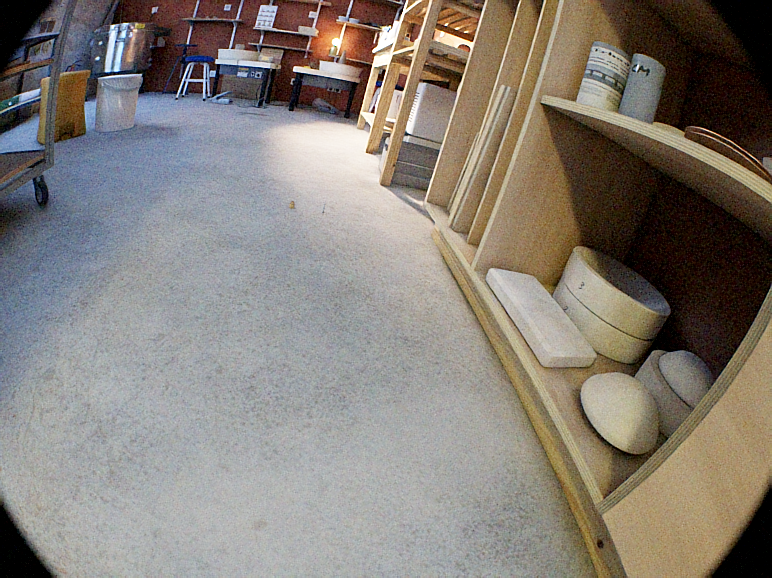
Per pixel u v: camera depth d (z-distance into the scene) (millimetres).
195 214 903
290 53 3685
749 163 207
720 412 196
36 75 1794
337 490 394
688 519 185
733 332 461
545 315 601
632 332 557
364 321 702
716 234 524
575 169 661
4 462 207
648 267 729
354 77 3203
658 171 679
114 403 383
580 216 724
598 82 468
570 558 343
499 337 716
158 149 1360
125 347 469
